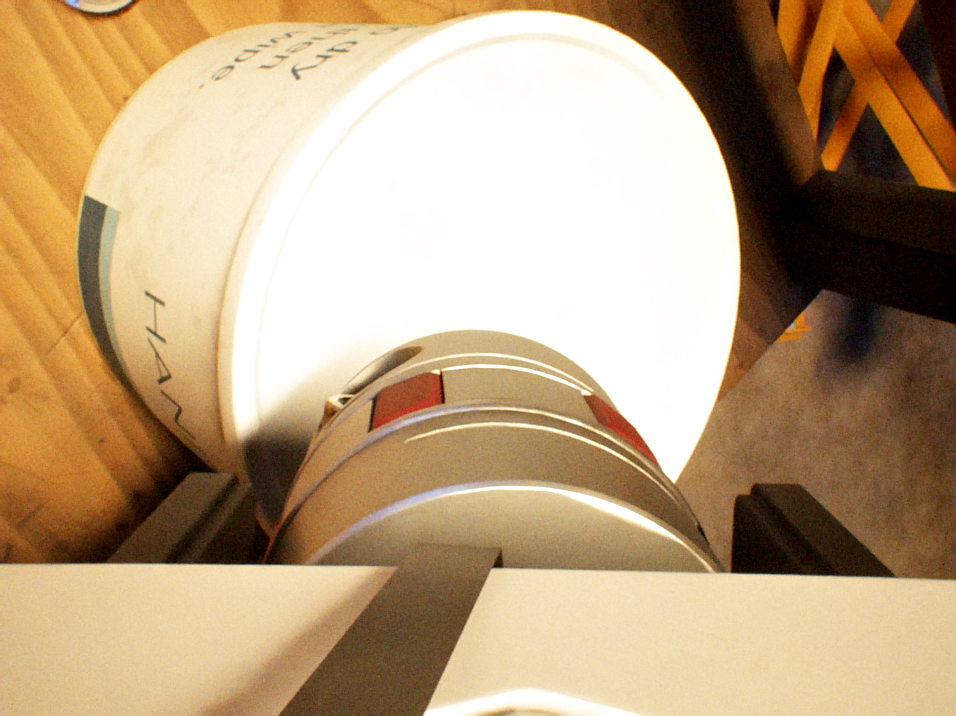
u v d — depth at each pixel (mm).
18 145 356
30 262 366
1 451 375
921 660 57
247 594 64
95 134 369
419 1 423
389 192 278
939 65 437
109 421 393
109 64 366
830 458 2114
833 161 1753
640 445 143
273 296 267
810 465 2084
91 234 357
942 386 2267
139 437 401
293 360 274
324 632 59
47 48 354
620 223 322
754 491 140
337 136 264
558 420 136
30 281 368
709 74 514
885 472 2225
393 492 114
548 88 297
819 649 58
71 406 385
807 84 1646
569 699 52
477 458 118
